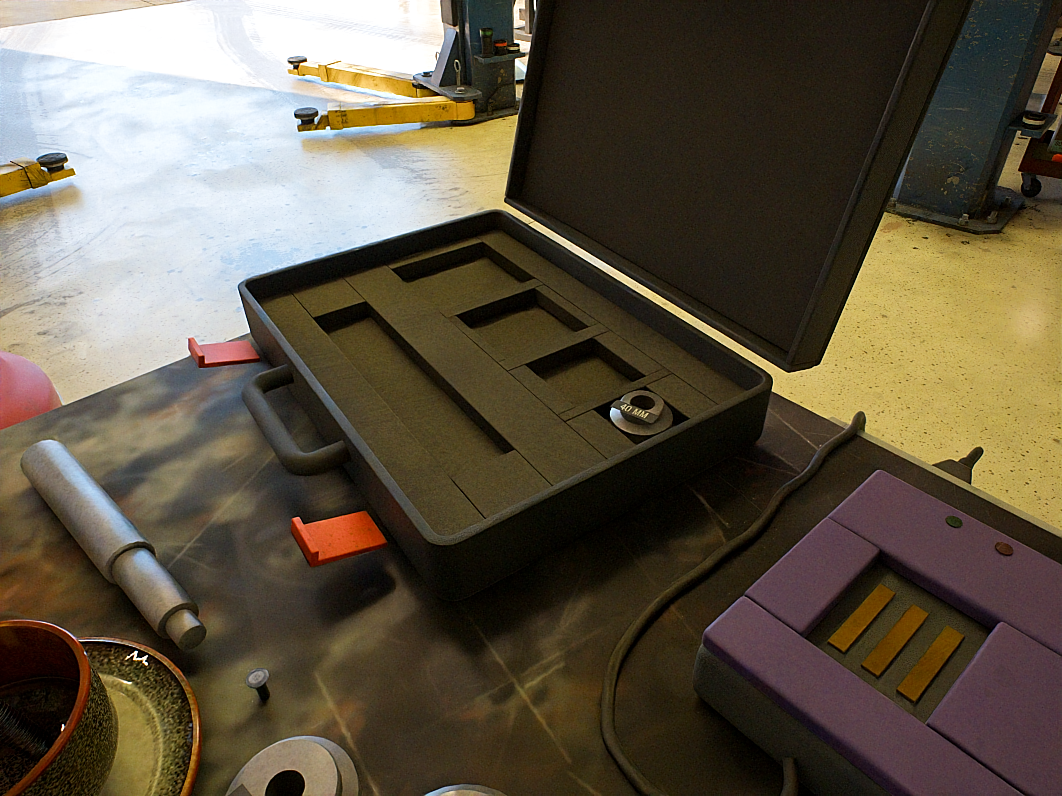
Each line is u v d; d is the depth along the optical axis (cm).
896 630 33.8
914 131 42.1
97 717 29.7
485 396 49.9
